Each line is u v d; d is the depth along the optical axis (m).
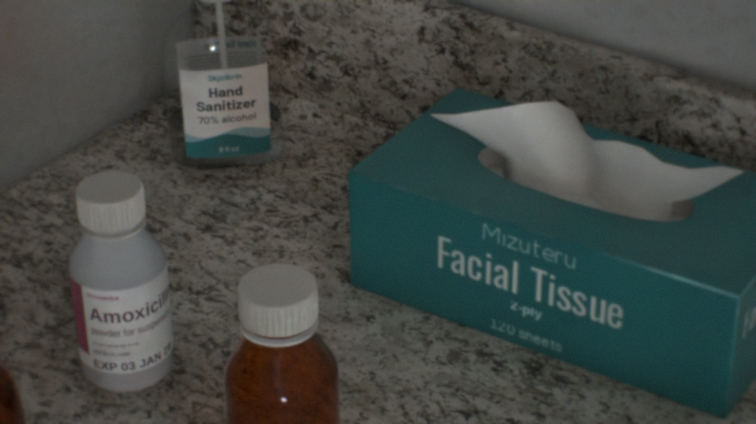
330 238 0.998
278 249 0.989
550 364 0.893
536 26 1.019
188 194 1.042
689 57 0.964
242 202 1.033
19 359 0.901
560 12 1.004
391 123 1.090
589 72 0.979
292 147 1.090
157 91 1.165
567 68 0.987
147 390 0.877
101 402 0.869
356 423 0.853
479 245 0.889
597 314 0.866
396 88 1.074
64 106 1.092
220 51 1.043
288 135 1.103
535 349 0.901
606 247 0.851
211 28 1.150
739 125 0.934
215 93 1.033
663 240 0.856
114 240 0.834
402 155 0.930
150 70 1.152
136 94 1.147
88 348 0.865
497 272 0.891
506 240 0.877
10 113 1.054
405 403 0.866
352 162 1.073
